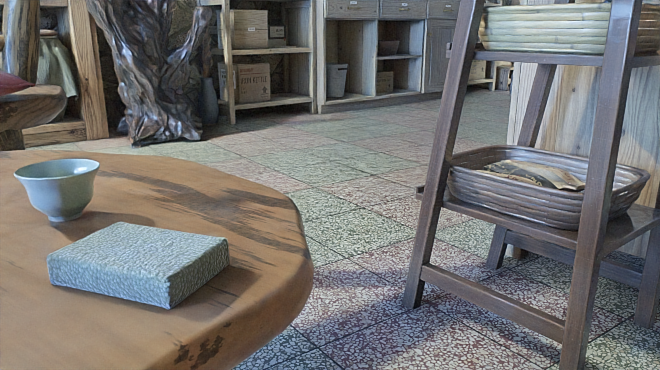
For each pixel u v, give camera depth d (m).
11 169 0.631
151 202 0.513
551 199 0.915
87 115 2.885
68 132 2.851
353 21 4.062
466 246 1.516
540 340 1.063
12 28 1.216
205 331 0.298
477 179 1.025
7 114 0.975
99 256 0.340
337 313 1.163
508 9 0.904
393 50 4.223
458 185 1.070
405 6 4.005
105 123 2.970
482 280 1.314
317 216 1.755
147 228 0.387
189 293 0.331
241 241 0.420
